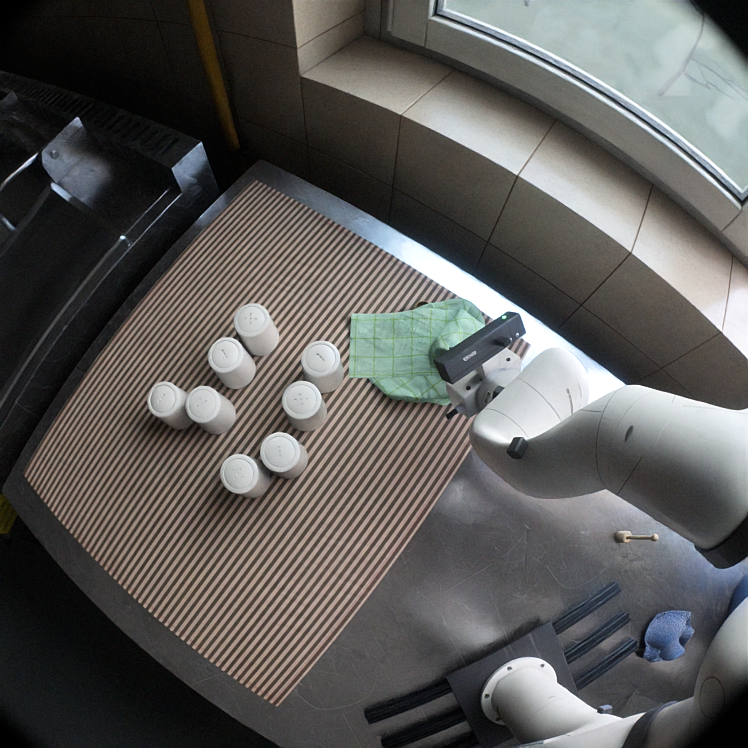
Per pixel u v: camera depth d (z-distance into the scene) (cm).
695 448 19.9
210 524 63.8
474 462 67.1
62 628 127.9
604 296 71.9
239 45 68.5
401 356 70.9
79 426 67.6
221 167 119.6
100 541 62.1
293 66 67.9
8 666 118.1
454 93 68.5
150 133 75.2
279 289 74.9
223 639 58.4
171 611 59.4
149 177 80.6
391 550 63.2
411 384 68.4
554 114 66.8
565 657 55.6
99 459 66.1
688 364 68.1
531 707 41.6
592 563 62.1
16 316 67.7
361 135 76.4
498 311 74.4
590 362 72.0
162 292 74.8
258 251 77.1
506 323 54.1
